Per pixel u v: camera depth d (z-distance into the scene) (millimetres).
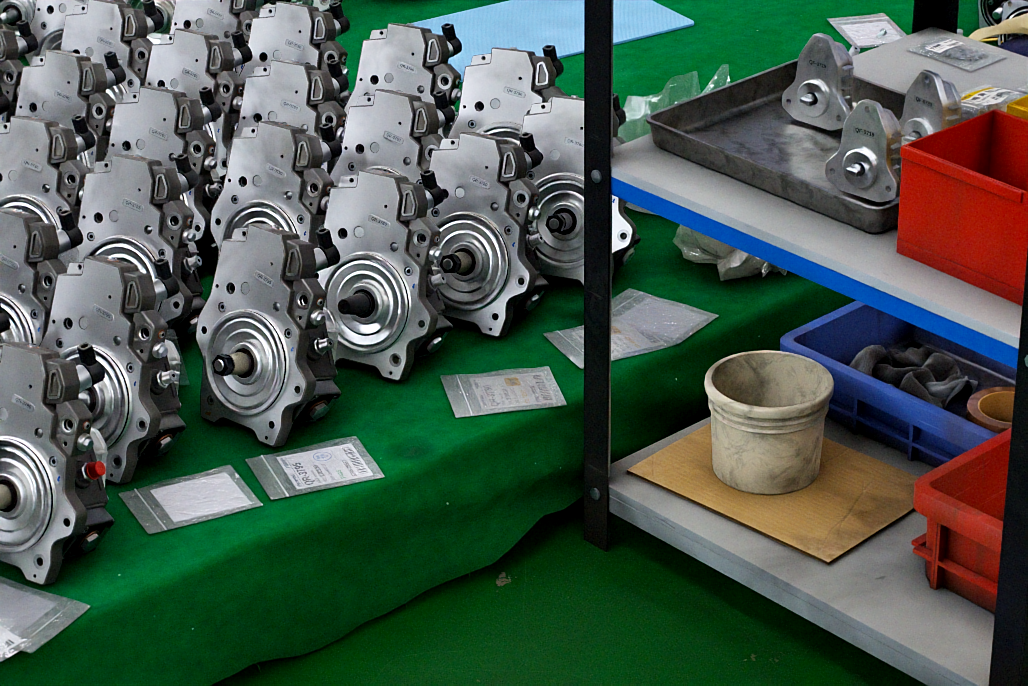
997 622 2631
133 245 3175
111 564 2794
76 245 3079
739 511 2984
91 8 3681
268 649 2858
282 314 2981
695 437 3138
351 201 3145
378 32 3600
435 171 3257
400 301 3119
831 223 2724
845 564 2894
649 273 3410
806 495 3015
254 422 3015
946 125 2807
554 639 2929
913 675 2757
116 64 3530
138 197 3176
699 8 4291
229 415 3037
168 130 3371
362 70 3605
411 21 4252
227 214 3312
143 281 2908
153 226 3171
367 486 2934
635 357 3201
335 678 2866
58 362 2723
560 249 3352
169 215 3168
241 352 3001
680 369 3219
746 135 2931
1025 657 2621
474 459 3022
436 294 3195
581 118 3329
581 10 4276
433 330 3125
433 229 3117
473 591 3019
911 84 2825
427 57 3563
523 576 3046
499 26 4214
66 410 2719
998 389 3140
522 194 3218
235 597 2816
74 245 3076
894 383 3210
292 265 2975
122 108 3400
